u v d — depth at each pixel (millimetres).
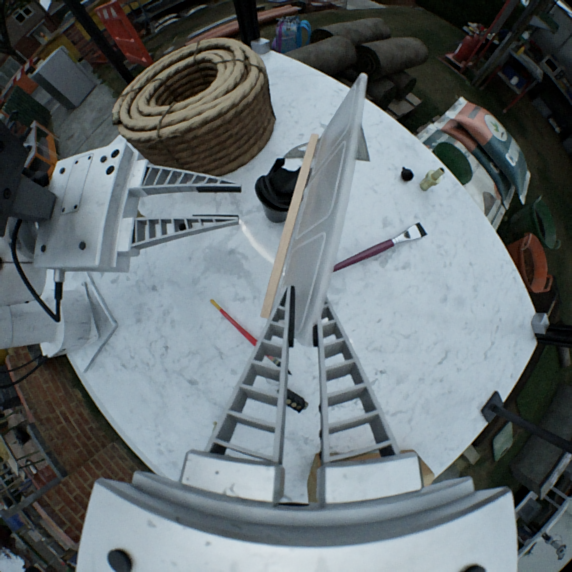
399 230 321
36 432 595
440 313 308
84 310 308
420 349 307
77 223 105
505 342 293
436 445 288
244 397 66
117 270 131
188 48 225
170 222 135
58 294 117
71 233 105
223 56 215
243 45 214
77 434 888
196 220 134
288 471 303
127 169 123
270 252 329
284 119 345
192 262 335
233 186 135
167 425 319
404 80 821
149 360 328
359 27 625
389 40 601
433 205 321
